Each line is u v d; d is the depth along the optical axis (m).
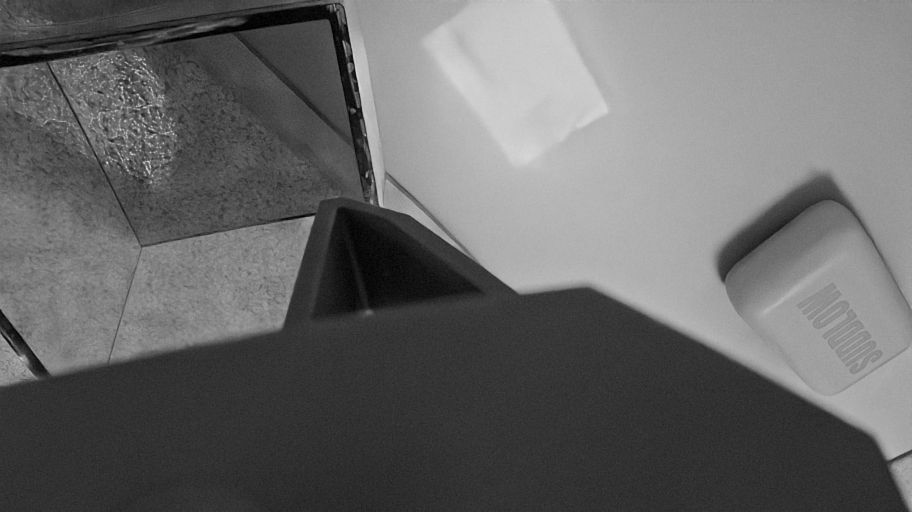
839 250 0.198
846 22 0.161
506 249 0.212
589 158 0.188
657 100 0.175
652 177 0.196
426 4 0.145
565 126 0.178
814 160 0.197
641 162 0.191
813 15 0.159
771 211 0.213
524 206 0.199
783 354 0.241
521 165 0.187
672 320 0.250
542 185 0.194
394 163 0.180
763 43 0.164
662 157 0.191
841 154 0.196
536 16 0.151
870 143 0.194
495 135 0.178
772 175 0.200
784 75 0.172
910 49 0.169
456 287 0.067
